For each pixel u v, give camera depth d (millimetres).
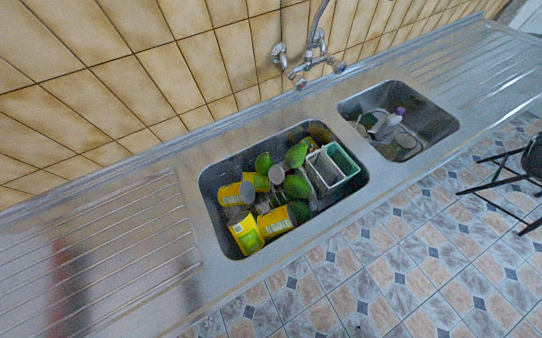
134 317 422
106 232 530
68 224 548
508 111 672
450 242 1176
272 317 1033
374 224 1255
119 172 612
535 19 1456
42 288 467
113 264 486
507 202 1283
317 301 1059
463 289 1052
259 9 472
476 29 959
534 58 825
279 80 683
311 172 663
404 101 814
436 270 1104
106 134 525
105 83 432
